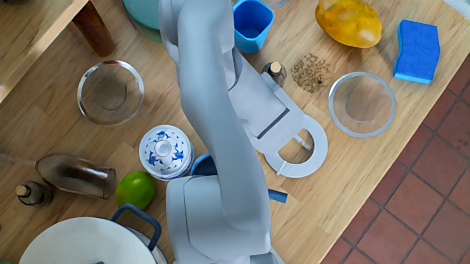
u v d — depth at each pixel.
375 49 0.939
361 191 0.892
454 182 1.793
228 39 0.526
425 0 0.956
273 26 0.948
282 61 0.936
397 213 1.775
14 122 0.920
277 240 0.878
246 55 0.938
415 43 0.912
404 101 0.920
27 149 0.910
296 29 0.947
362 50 0.938
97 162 0.905
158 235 0.770
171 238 0.395
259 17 0.896
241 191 0.395
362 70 0.931
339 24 0.874
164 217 0.887
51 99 0.927
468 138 1.821
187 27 0.507
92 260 0.704
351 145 0.907
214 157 0.404
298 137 0.897
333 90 0.898
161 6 0.527
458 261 1.745
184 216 0.393
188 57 0.468
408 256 1.748
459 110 1.840
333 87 0.899
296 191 0.893
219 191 0.401
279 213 0.886
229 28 0.524
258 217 0.392
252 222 0.392
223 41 0.518
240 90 0.648
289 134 0.780
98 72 0.935
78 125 0.917
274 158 0.896
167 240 0.880
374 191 1.790
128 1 0.887
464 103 1.848
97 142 0.911
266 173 0.899
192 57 0.464
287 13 0.952
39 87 0.931
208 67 0.450
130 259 0.707
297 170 0.892
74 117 0.920
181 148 0.848
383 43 0.941
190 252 0.398
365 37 0.879
